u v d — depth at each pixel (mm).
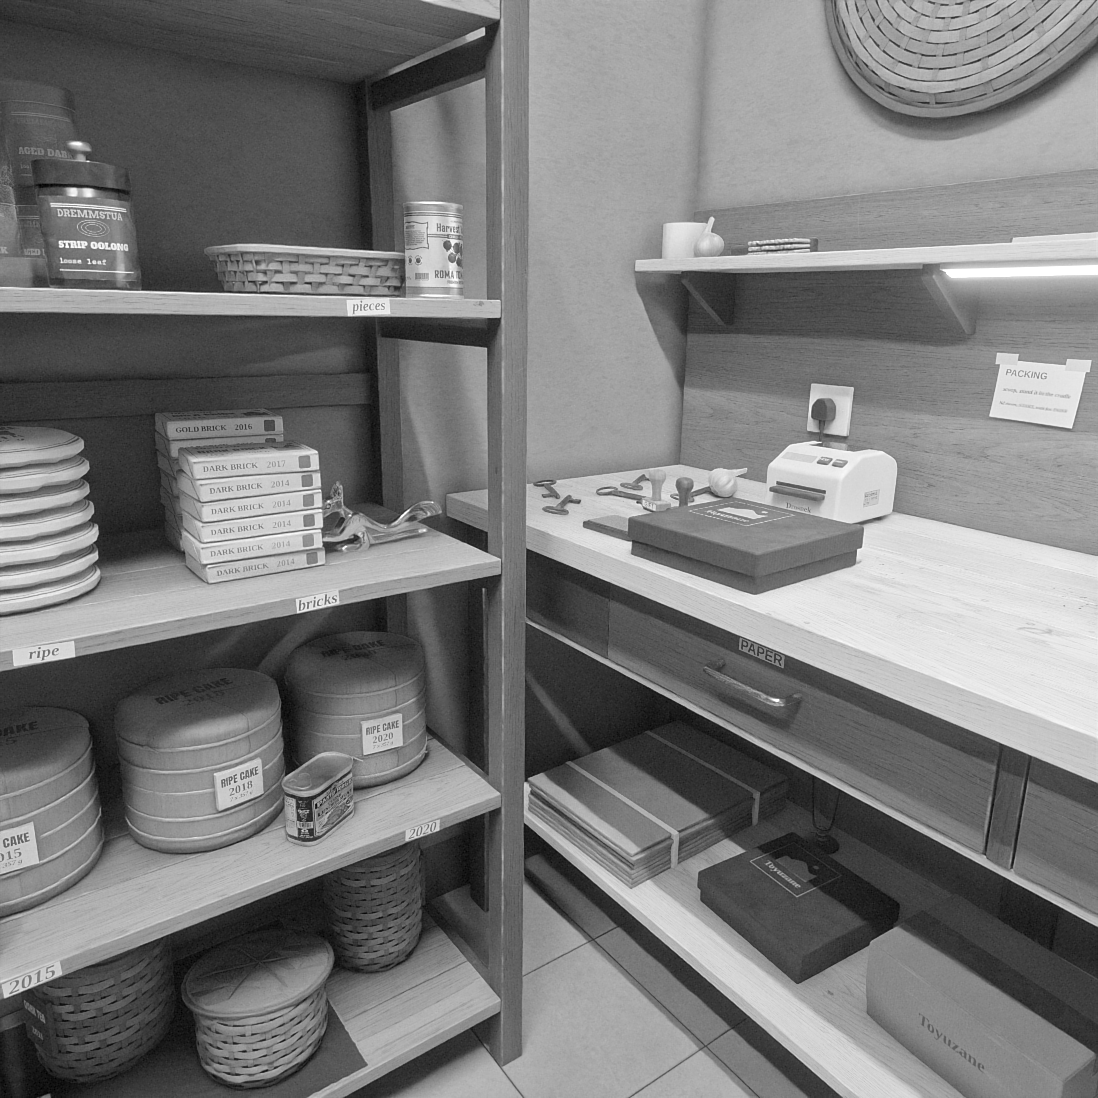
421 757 1353
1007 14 1231
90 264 893
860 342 1508
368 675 1253
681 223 1652
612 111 1629
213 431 1171
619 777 1717
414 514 1266
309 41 1118
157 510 1311
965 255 1189
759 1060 1435
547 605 1423
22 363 1172
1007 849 840
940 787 886
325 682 1237
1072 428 1254
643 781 1704
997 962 1186
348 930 1397
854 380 1527
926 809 903
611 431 1800
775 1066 1425
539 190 1575
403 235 1442
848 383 1538
